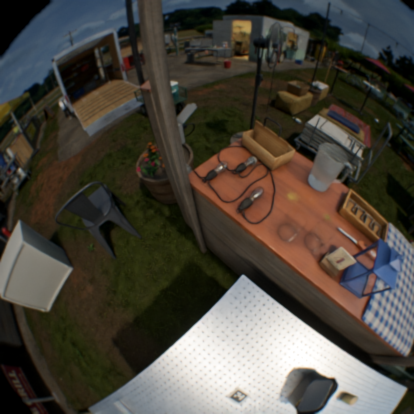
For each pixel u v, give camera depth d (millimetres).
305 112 2943
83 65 3813
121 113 2894
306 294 645
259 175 762
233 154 828
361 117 3356
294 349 497
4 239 1173
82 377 718
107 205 1206
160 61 284
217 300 1301
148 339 1094
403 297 444
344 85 5333
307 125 1881
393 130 3517
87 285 1258
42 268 924
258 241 636
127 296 1263
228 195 703
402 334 346
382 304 447
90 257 1406
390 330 376
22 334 629
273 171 778
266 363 474
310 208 682
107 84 3887
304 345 502
